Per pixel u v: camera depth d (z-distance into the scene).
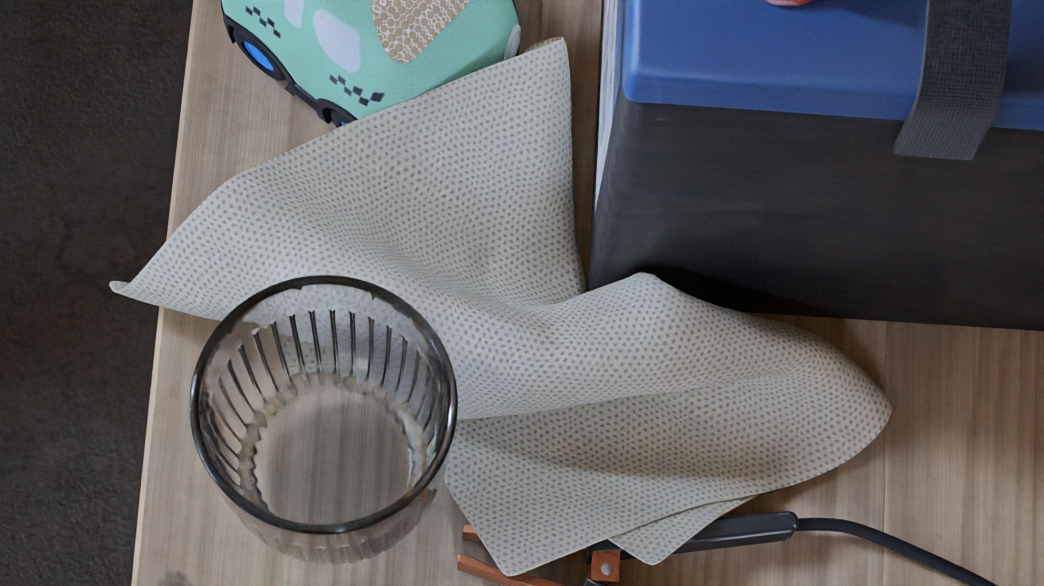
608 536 0.773
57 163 1.425
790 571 0.794
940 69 0.619
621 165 0.697
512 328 0.756
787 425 0.805
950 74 0.620
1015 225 0.721
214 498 0.795
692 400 0.808
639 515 0.781
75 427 1.376
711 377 0.769
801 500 0.802
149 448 0.799
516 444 0.801
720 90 0.632
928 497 0.804
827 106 0.638
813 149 0.673
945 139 0.646
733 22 0.631
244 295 0.772
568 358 0.755
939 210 0.713
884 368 0.818
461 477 0.793
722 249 0.757
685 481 0.793
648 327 0.758
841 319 0.822
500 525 0.779
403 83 0.790
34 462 1.368
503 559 0.768
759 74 0.627
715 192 0.709
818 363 0.788
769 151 0.676
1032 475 0.808
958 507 0.803
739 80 0.627
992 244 0.738
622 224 0.740
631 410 0.807
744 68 0.627
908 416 0.813
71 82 1.442
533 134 0.807
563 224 0.814
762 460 0.802
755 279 0.783
